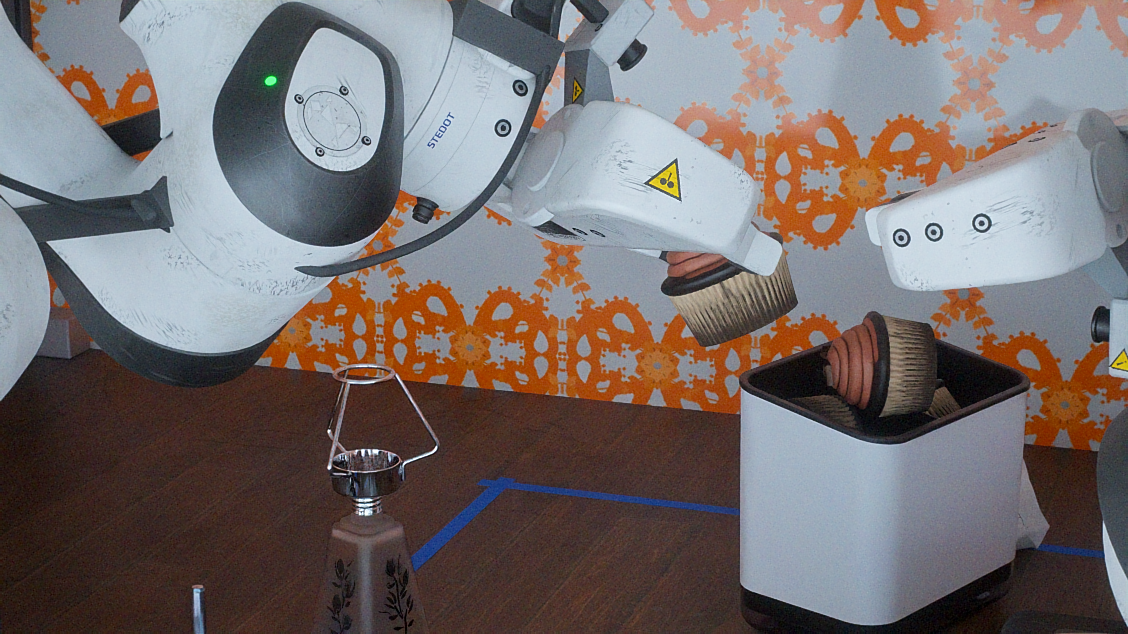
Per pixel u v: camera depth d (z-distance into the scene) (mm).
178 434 1779
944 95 1712
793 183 1767
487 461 1718
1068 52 1674
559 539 1561
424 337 1903
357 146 947
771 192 1774
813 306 1787
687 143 1010
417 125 1017
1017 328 1739
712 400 1835
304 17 963
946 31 1699
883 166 1740
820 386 1433
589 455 1732
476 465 1709
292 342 1945
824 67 1736
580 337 1858
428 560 1523
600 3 1083
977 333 1750
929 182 1732
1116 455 638
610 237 1107
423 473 1691
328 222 937
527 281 1860
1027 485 1568
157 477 1682
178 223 955
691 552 1538
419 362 1911
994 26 1687
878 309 1771
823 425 1327
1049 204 939
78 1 1927
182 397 1872
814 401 1378
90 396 1874
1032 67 1685
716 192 1014
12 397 1871
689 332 1826
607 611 1439
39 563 1517
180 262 965
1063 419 1746
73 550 1540
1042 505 1627
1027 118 1696
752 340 1811
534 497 1642
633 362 1848
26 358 879
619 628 1413
